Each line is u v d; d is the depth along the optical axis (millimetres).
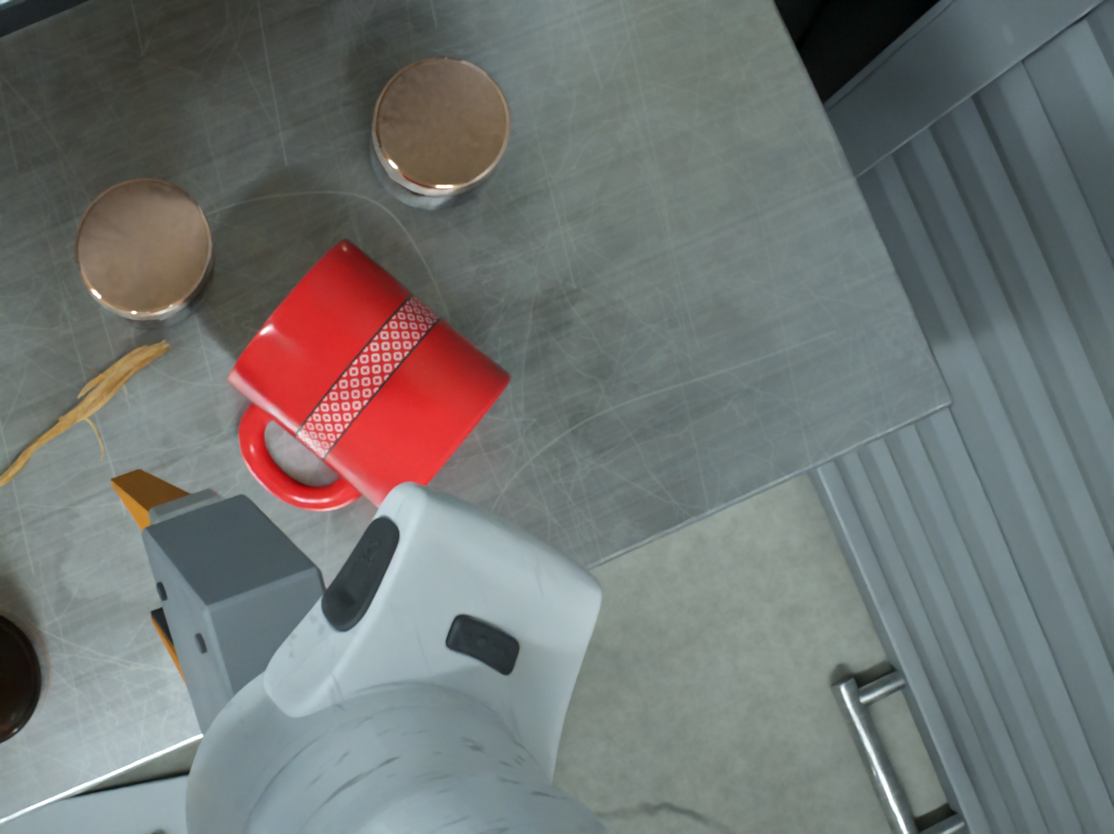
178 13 913
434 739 483
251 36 916
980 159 1213
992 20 1066
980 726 1631
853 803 1738
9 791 870
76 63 904
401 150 871
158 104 908
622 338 928
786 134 948
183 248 854
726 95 946
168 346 893
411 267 917
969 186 1241
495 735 497
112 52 907
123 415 893
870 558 1719
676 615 1731
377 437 833
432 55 927
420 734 483
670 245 935
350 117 919
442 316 917
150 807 1640
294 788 477
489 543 522
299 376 832
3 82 898
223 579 558
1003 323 1288
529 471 916
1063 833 1532
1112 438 1200
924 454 1518
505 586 523
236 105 913
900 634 1717
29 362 889
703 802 1720
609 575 1726
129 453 892
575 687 1713
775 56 951
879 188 1390
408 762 472
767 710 1735
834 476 1721
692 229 937
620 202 934
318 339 828
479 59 930
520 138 930
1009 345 1290
